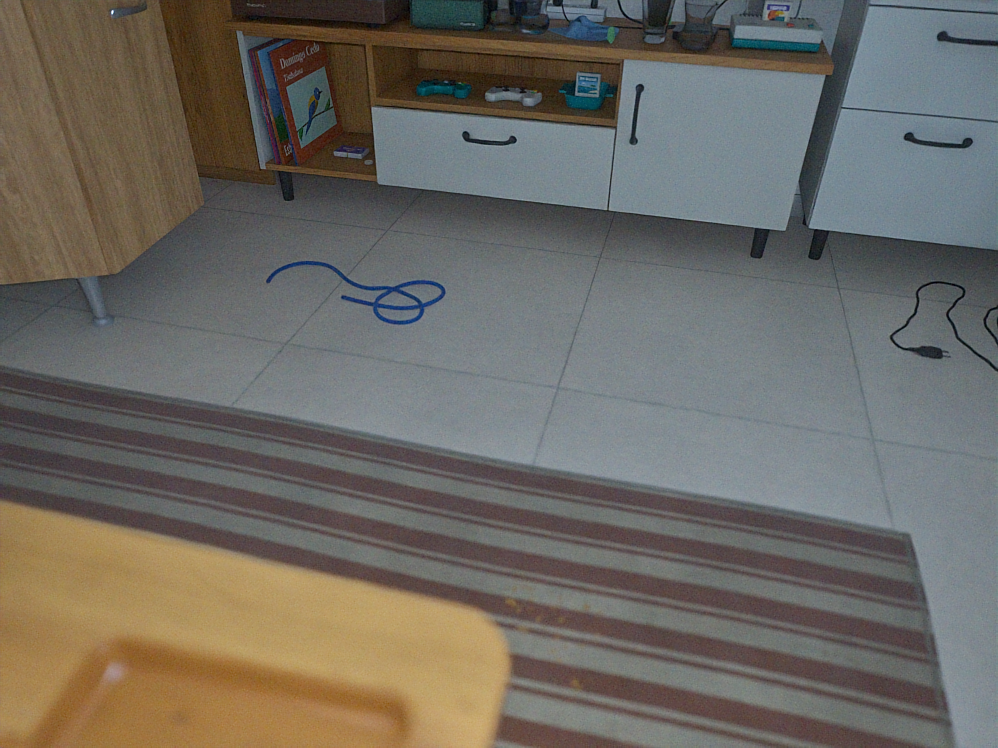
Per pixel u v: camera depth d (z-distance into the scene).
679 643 1.041
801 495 1.292
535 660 1.017
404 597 0.602
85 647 0.560
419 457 1.346
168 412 1.439
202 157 2.317
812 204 1.904
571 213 2.246
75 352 1.613
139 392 1.489
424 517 1.227
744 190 1.871
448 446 1.383
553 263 1.981
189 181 1.864
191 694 0.527
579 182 1.967
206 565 0.625
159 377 1.544
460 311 1.775
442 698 0.532
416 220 2.190
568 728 0.939
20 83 1.379
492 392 1.519
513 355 1.628
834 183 1.841
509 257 2.006
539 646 1.035
